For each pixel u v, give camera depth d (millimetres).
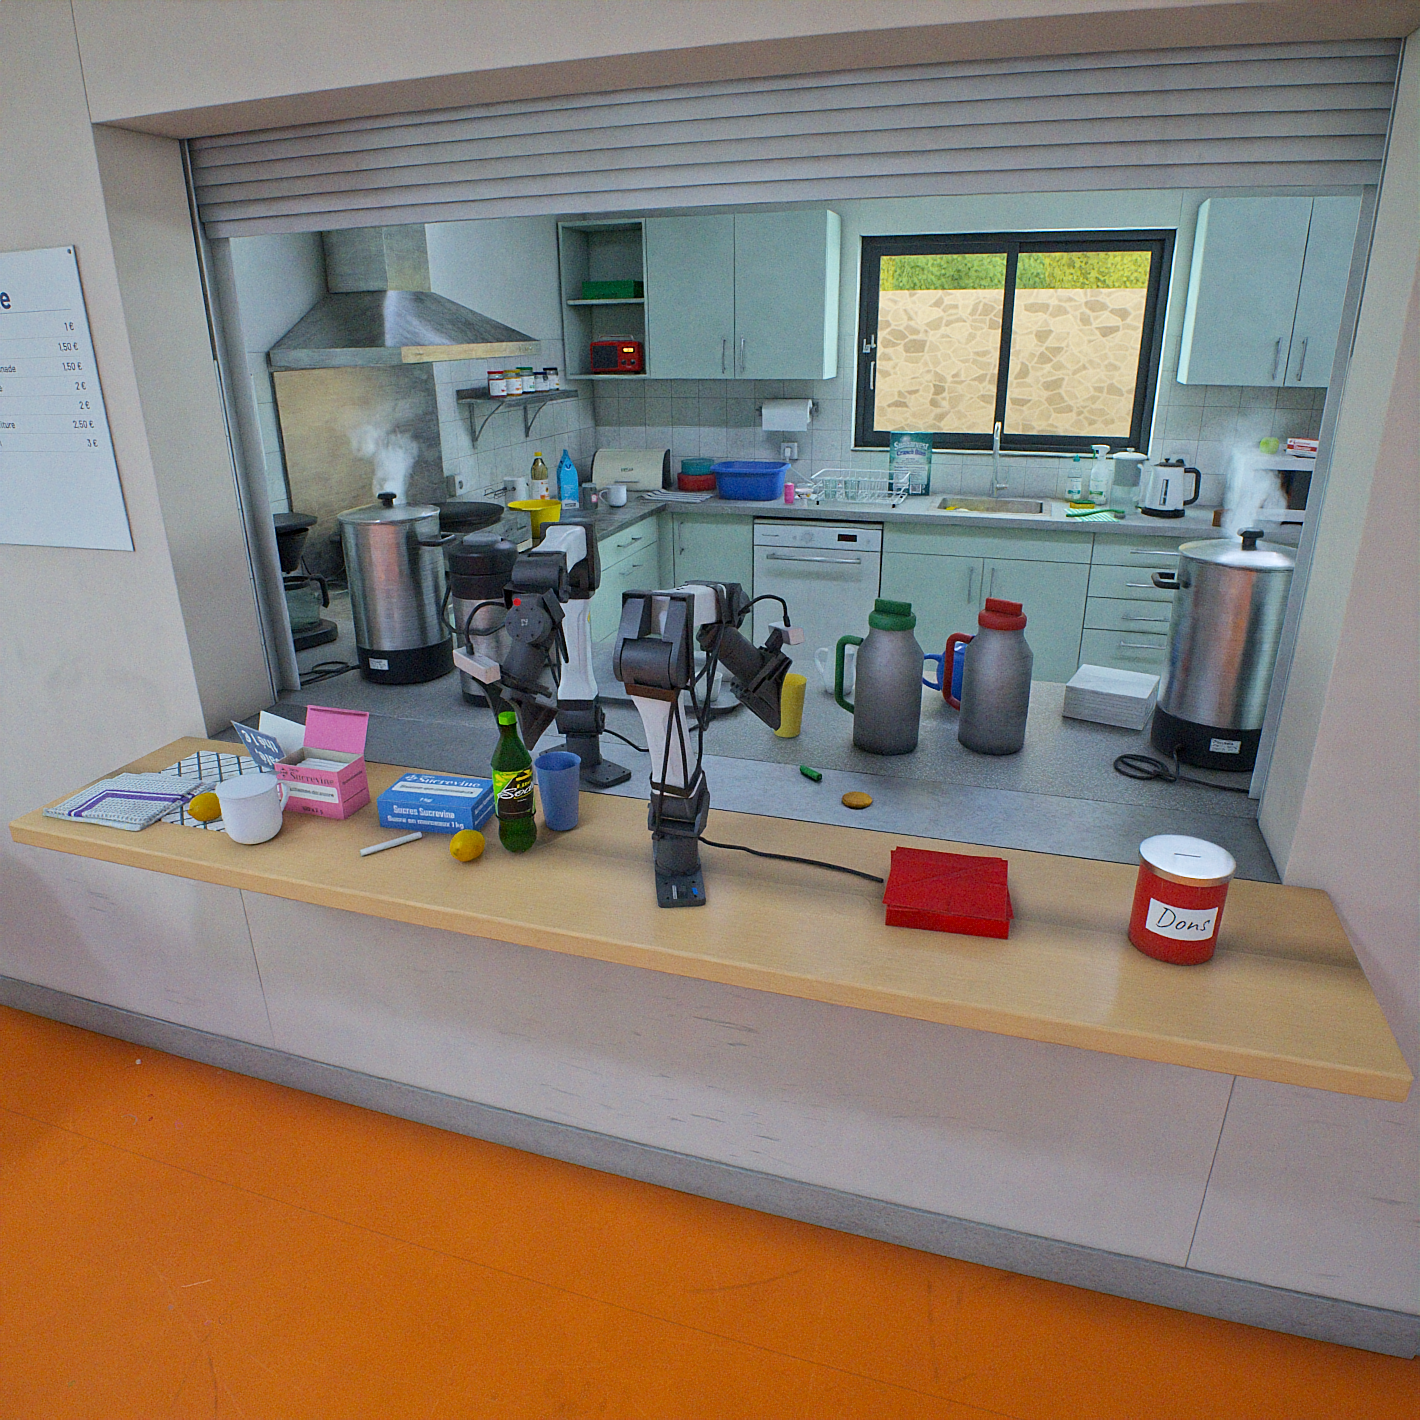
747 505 4583
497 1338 1745
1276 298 3867
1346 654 1314
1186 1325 1738
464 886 1477
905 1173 1864
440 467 3937
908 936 1341
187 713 2029
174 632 1962
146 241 1759
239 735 1861
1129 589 4202
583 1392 1651
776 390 4947
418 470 3796
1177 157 1396
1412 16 1125
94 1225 1965
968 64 1406
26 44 1606
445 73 1414
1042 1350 1705
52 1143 2172
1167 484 4177
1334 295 3801
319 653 2562
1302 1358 1668
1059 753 1903
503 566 2078
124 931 2357
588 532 1681
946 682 1977
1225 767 1800
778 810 1697
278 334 3040
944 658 2138
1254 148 1363
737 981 1301
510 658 1479
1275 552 1708
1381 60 1260
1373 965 1448
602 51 1338
